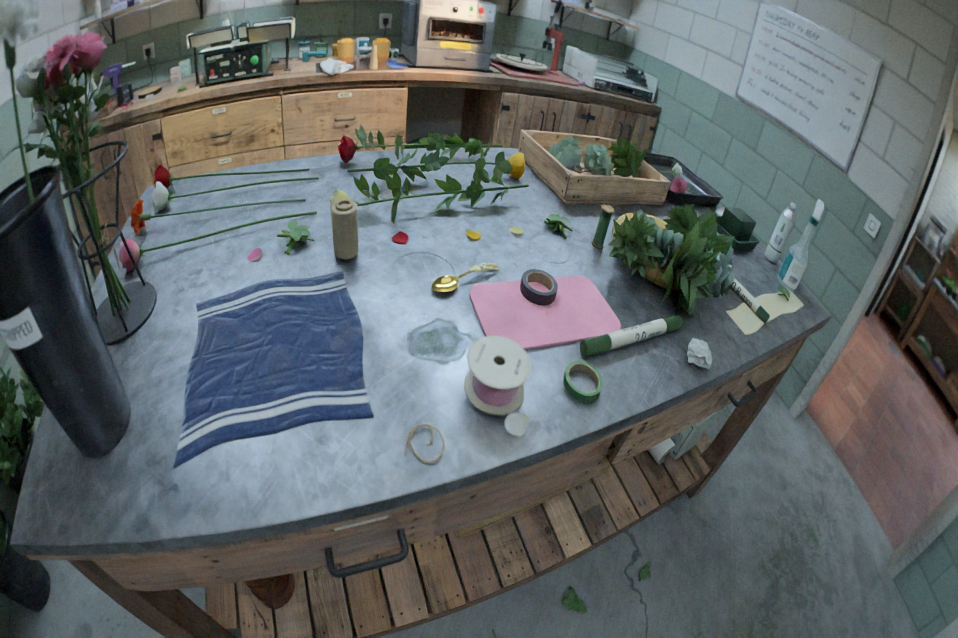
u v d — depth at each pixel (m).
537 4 2.472
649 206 1.126
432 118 2.705
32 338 0.232
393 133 2.091
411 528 0.539
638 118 2.621
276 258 0.688
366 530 0.497
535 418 0.533
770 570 1.253
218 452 0.417
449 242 0.799
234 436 0.435
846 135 1.347
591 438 0.541
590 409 0.556
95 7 1.208
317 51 2.052
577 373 0.602
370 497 0.423
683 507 1.463
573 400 0.564
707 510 1.457
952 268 2.318
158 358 0.486
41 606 0.650
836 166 1.460
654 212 1.102
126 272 0.588
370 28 2.205
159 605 0.488
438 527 0.569
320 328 0.585
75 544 0.275
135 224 0.665
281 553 0.460
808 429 1.847
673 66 2.451
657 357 0.655
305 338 0.566
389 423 0.494
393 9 2.185
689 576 1.253
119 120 1.361
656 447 1.308
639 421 0.584
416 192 0.933
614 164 1.190
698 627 1.113
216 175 0.861
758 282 0.942
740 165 2.102
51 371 0.263
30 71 0.225
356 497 0.419
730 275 0.742
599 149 1.113
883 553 1.233
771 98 1.759
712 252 0.761
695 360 0.644
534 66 2.271
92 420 0.330
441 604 0.945
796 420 1.888
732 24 1.885
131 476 0.359
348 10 2.083
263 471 0.416
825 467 1.652
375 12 2.156
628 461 1.332
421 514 0.524
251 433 0.443
